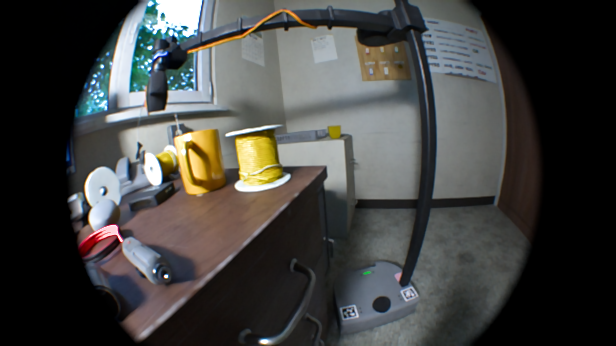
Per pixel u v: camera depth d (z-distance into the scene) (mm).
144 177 346
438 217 1183
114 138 343
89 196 119
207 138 230
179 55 284
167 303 53
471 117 982
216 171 250
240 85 1026
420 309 507
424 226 462
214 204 193
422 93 369
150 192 211
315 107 1509
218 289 85
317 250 338
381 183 1489
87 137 217
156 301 52
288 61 1454
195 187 231
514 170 693
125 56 287
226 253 104
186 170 190
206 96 784
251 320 133
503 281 328
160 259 67
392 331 452
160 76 254
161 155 338
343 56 1273
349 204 1236
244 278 136
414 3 804
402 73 1128
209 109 742
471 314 317
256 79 1183
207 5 586
